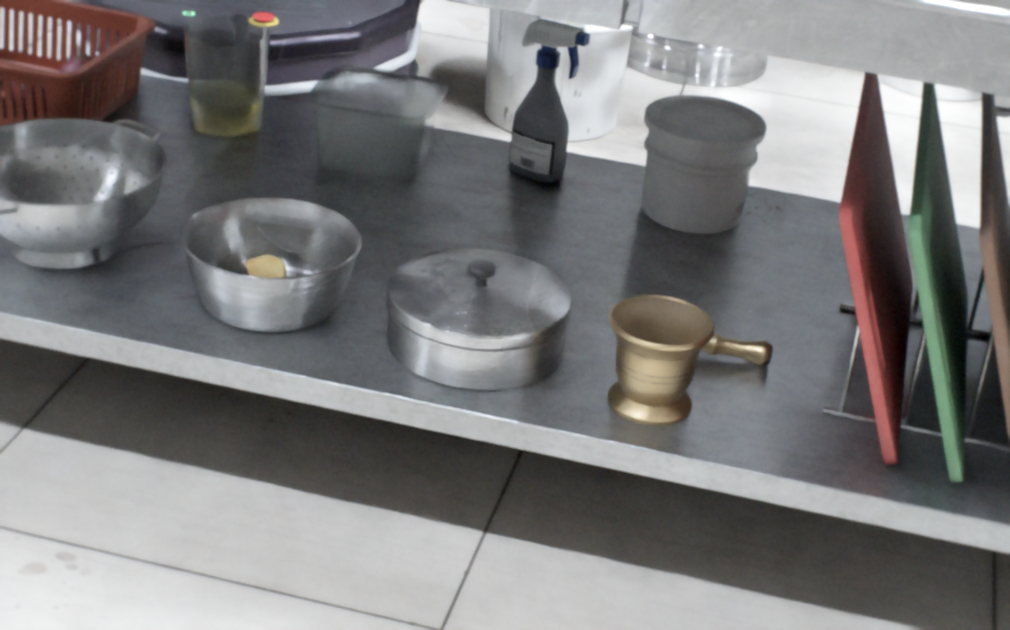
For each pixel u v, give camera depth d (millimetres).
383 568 2011
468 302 1960
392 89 2978
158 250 2171
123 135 2205
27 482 2095
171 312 2039
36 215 2006
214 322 2028
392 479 2168
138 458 2159
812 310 2186
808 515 2180
